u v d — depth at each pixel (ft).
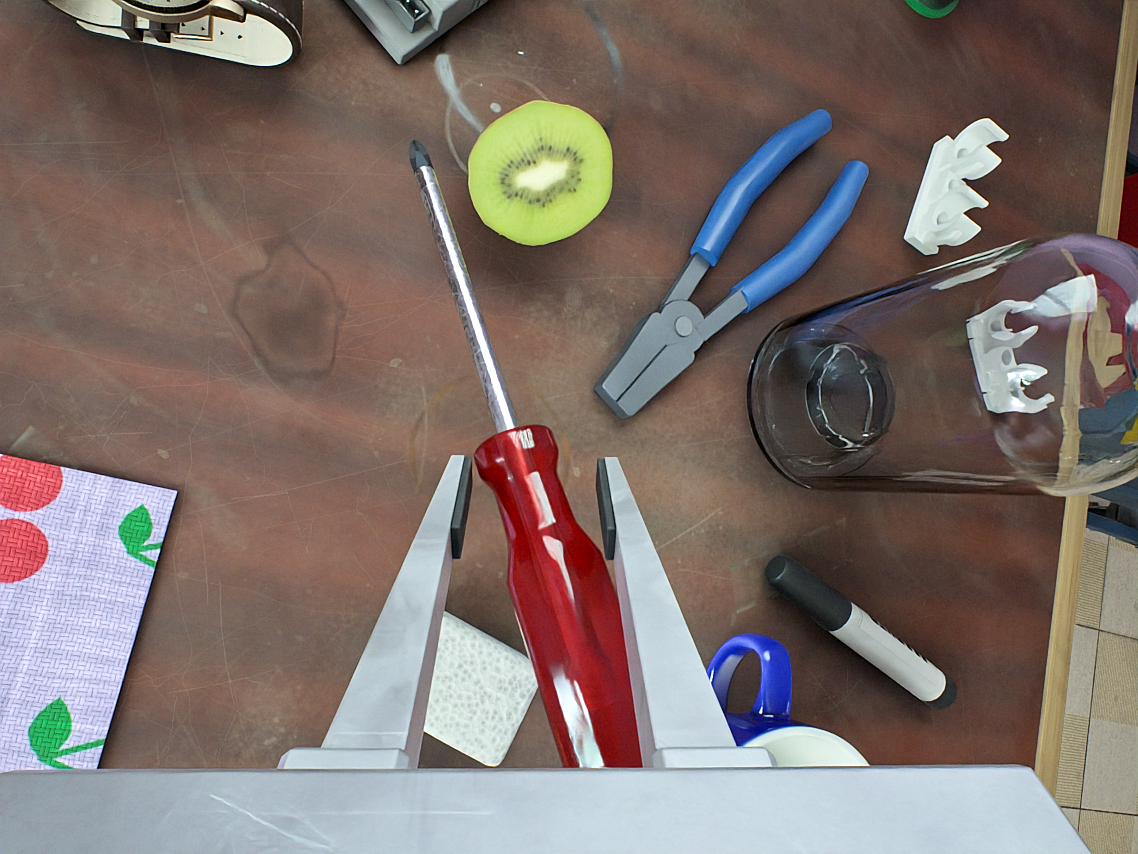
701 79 1.136
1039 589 1.371
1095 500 4.055
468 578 0.955
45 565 0.773
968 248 1.346
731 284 1.137
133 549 0.804
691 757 0.321
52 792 0.233
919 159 1.309
